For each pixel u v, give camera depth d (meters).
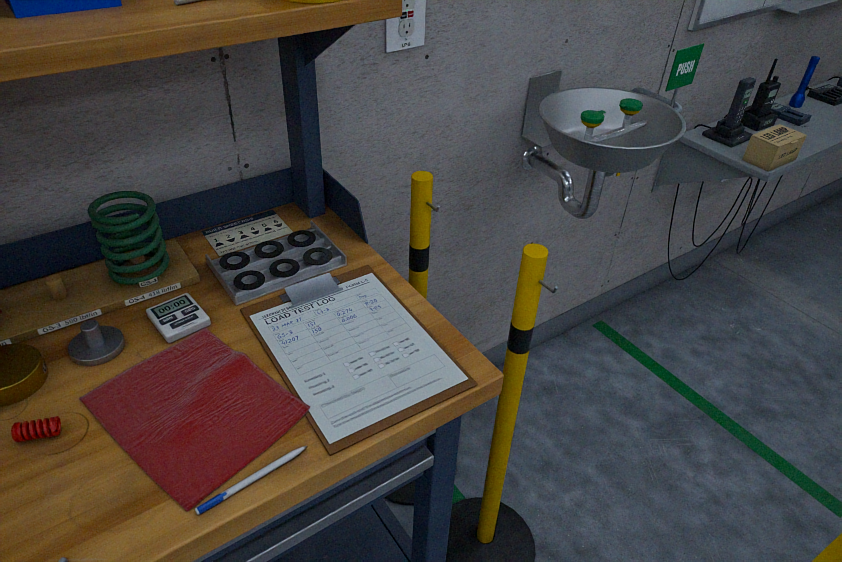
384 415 0.848
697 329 2.289
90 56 0.656
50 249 1.040
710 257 2.627
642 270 2.353
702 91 1.941
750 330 2.294
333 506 0.887
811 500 1.765
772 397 2.050
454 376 0.907
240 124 1.142
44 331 0.950
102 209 0.998
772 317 2.354
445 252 1.655
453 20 1.284
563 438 1.895
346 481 0.897
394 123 1.337
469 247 1.701
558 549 1.626
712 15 1.745
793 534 1.685
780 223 2.852
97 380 0.887
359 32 1.179
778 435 1.933
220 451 0.799
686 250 2.474
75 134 0.997
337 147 1.287
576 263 2.059
